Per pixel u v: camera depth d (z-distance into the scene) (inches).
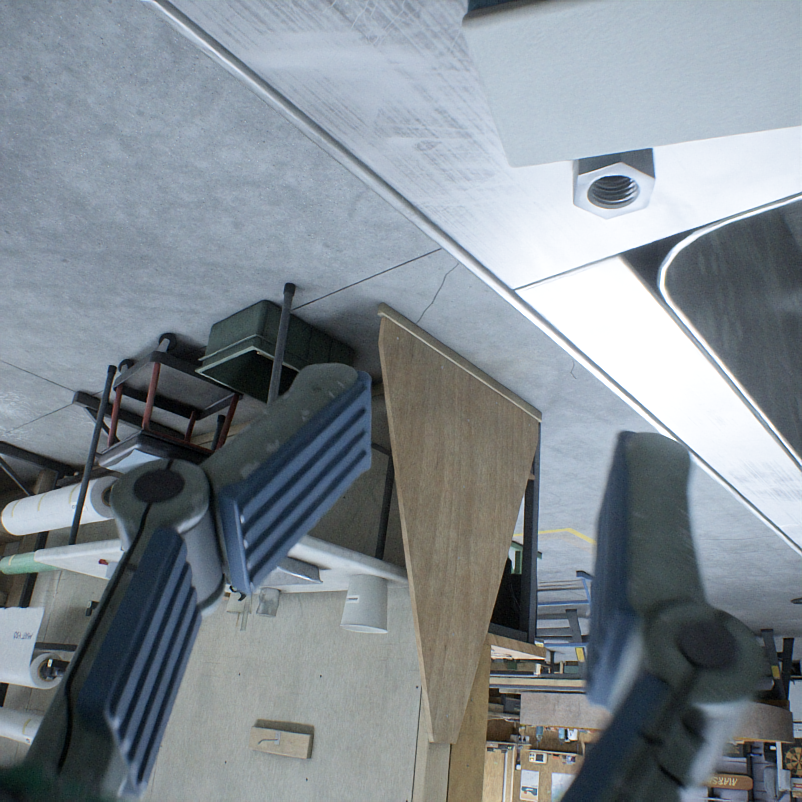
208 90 56.46
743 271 19.98
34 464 149.84
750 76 8.26
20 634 109.87
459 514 85.88
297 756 84.85
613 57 8.27
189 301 86.81
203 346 97.25
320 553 71.39
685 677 3.29
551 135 9.49
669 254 13.67
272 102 10.97
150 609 3.70
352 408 5.34
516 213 12.98
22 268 83.29
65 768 3.15
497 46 8.31
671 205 12.33
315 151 61.78
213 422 122.49
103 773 3.19
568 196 12.42
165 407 106.38
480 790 79.81
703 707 3.26
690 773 3.20
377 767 77.91
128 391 103.13
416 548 78.76
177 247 76.74
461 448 88.85
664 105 8.82
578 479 130.51
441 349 89.54
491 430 94.77
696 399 18.92
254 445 4.70
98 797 2.44
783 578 186.48
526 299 15.48
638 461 4.63
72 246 78.24
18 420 131.88
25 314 93.67
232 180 66.16
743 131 9.03
